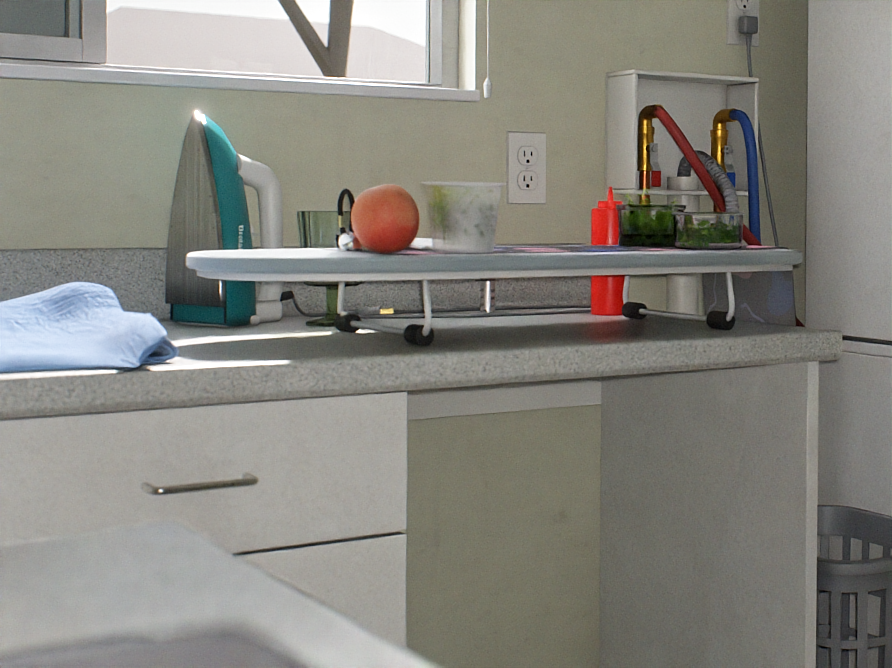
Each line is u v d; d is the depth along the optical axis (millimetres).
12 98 1982
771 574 2105
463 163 2367
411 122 2314
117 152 2061
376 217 1736
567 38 2472
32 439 1450
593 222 2265
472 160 2376
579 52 2486
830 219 2548
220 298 1966
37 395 1428
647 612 2354
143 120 2080
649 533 2349
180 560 705
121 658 335
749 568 2145
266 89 2161
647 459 2352
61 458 1465
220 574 679
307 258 1669
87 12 2091
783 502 2083
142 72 2059
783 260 2027
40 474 1454
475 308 2334
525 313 2242
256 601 634
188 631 347
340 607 1636
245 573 682
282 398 1573
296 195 2210
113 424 1493
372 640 580
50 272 1993
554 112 2461
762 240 2717
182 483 1534
